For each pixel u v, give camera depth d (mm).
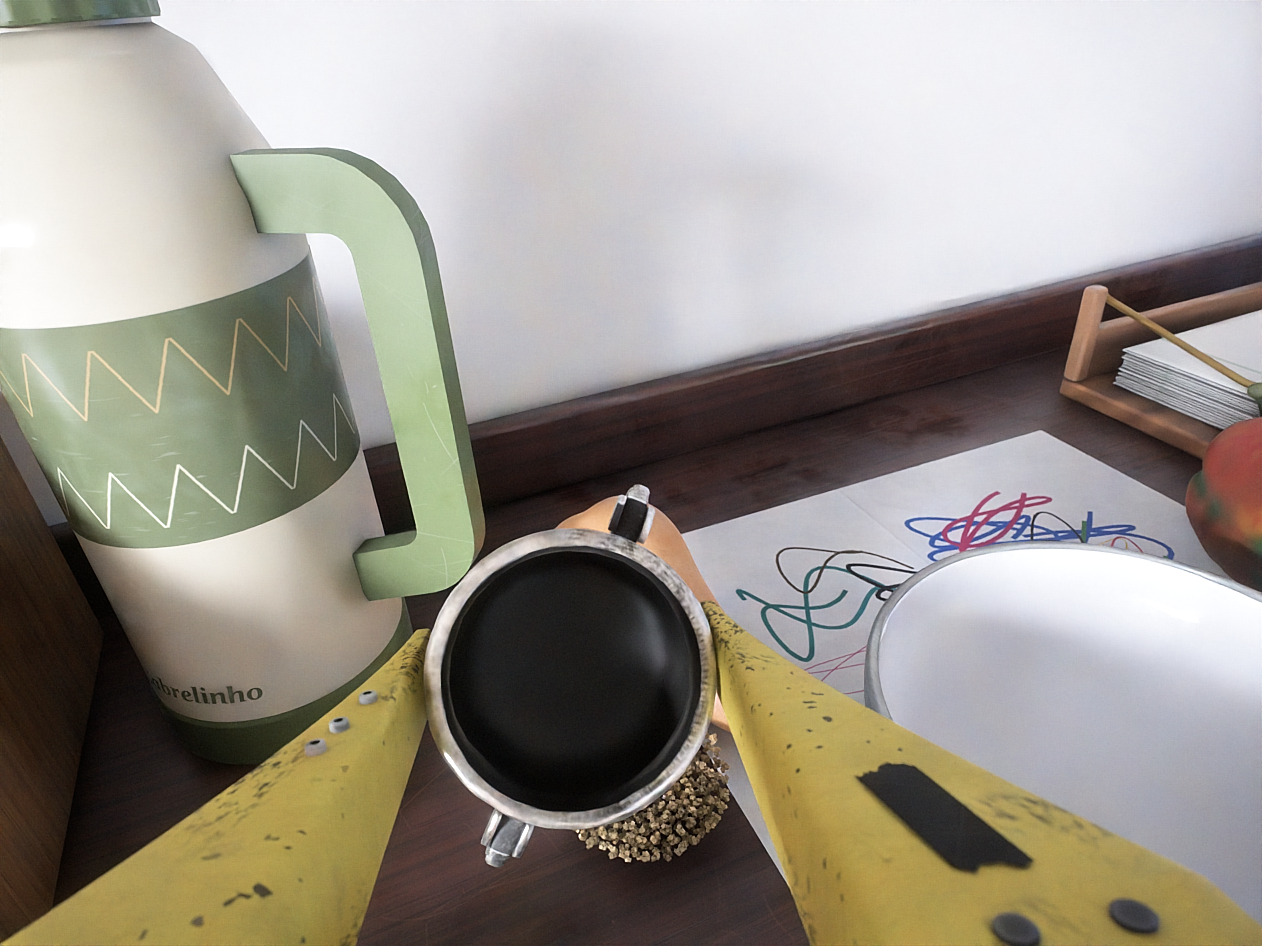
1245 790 268
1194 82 569
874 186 502
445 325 249
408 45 366
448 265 419
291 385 261
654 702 210
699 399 481
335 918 113
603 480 477
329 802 120
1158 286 602
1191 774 275
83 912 97
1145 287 597
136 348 227
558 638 211
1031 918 83
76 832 292
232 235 232
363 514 308
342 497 293
